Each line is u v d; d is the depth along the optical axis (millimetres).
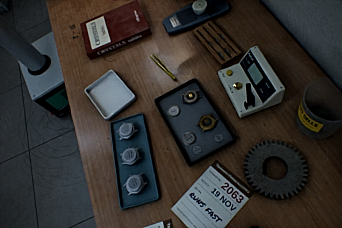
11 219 1589
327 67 630
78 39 875
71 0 977
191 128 640
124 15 838
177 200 577
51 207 1567
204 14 780
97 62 810
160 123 670
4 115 1971
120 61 791
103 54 818
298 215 515
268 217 524
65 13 950
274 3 726
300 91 626
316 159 552
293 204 525
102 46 799
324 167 542
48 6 991
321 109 578
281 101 613
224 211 546
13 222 1577
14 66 2187
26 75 1674
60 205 1560
